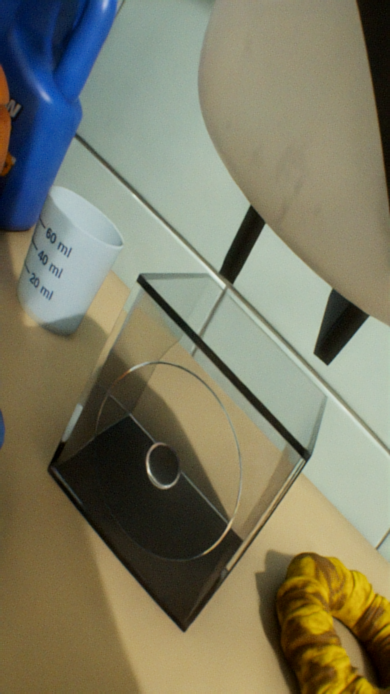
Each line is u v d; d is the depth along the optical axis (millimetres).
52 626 133
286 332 361
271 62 64
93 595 154
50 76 286
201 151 372
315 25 56
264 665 179
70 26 325
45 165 305
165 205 386
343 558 298
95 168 407
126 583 168
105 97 397
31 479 174
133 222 398
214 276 378
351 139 60
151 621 162
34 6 277
